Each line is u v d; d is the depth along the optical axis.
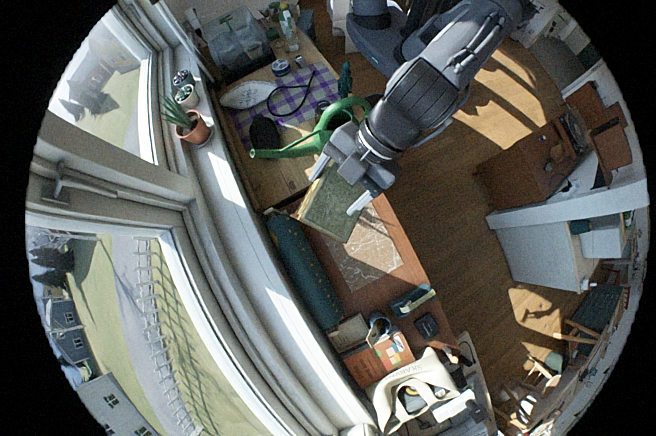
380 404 0.477
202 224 0.466
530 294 1.476
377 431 0.454
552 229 0.926
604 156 0.410
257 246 0.507
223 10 0.792
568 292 1.466
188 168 0.488
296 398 0.426
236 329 0.430
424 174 1.572
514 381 1.383
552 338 1.418
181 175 0.478
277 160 0.702
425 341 0.629
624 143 0.230
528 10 0.119
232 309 0.448
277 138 0.695
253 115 0.719
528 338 1.431
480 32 0.152
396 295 0.662
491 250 1.517
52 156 0.085
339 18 1.249
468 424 0.642
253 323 0.451
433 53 0.179
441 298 1.484
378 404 0.480
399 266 0.668
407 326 0.651
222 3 0.744
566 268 0.866
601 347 0.664
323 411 0.464
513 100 1.665
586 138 0.949
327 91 0.728
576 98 1.315
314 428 0.411
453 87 0.191
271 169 0.700
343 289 0.664
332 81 0.733
